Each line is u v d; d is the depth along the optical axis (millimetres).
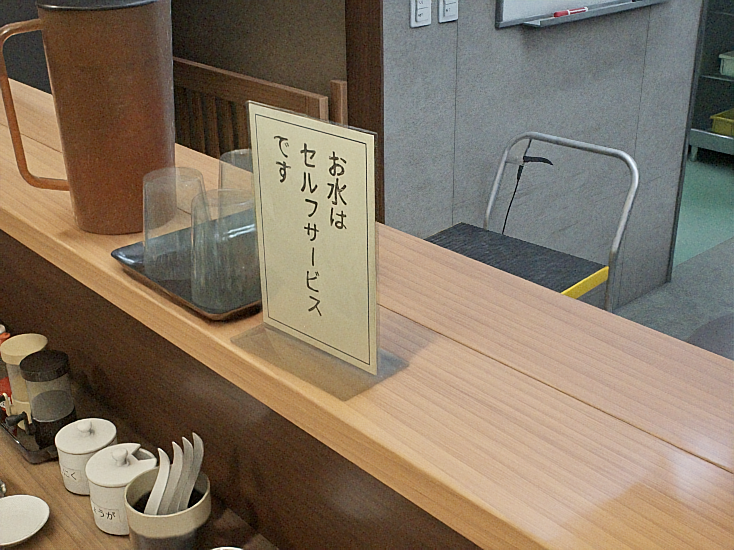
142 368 1217
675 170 3505
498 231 2897
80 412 1344
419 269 886
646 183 3395
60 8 877
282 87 2594
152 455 1125
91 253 932
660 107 3302
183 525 989
